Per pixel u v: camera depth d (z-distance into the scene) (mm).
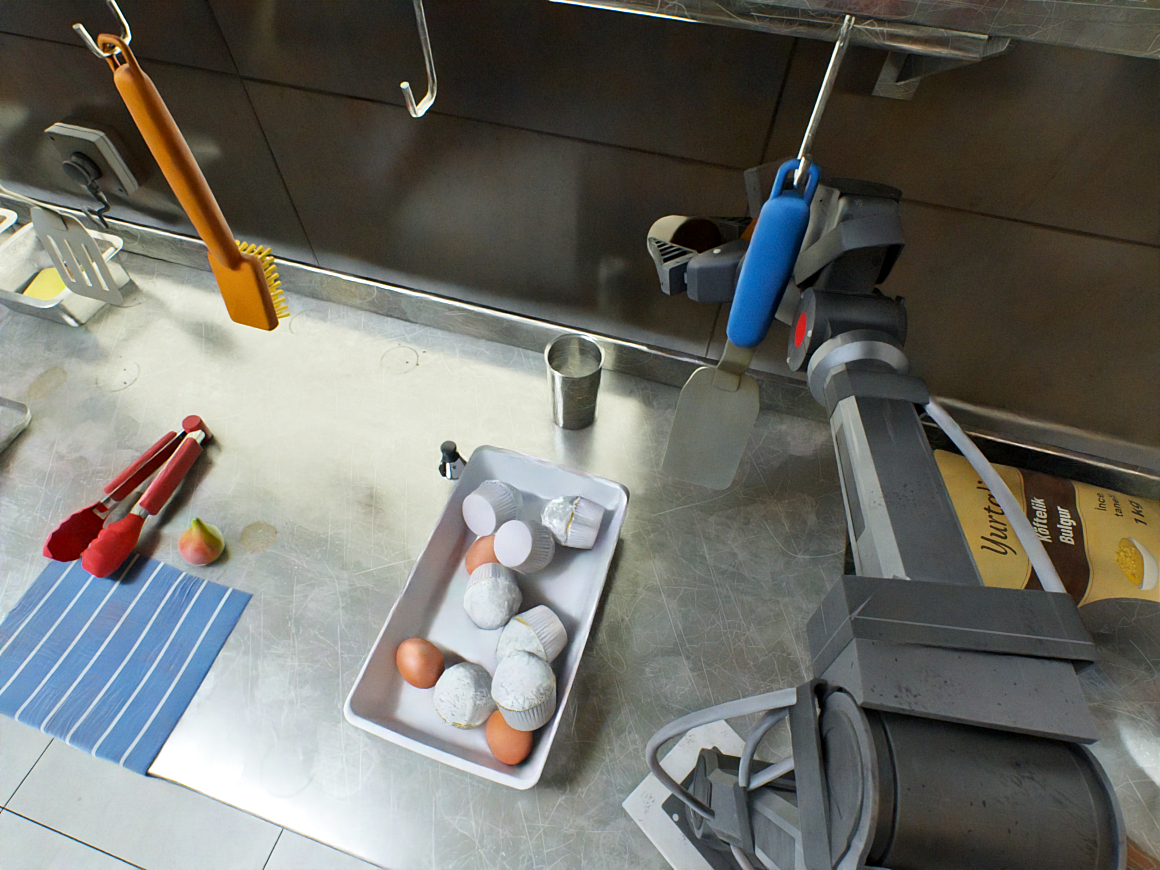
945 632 233
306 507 759
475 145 685
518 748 562
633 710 633
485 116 653
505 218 754
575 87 599
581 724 625
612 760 607
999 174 546
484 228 777
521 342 895
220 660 656
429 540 665
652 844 569
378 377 875
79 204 997
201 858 1285
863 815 206
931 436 795
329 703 634
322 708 631
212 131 786
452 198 755
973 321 671
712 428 603
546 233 753
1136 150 501
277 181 821
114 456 797
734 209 651
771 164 457
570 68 586
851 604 242
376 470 789
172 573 708
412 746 551
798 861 297
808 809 244
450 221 785
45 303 859
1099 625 544
